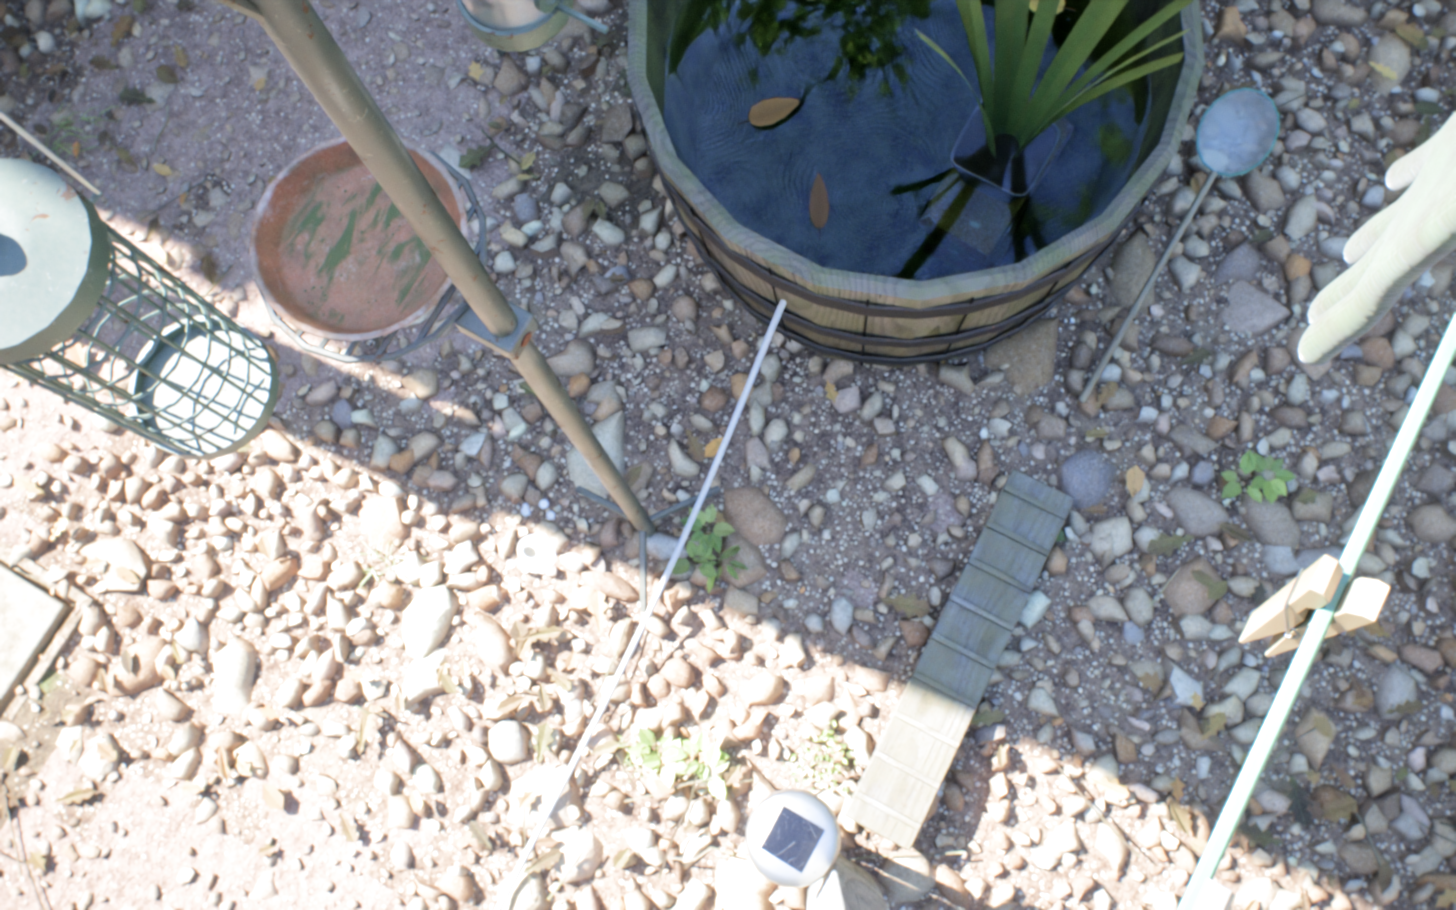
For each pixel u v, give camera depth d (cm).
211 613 185.2
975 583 176.1
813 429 187.1
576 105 199.9
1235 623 176.6
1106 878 170.7
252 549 186.9
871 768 169.4
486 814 176.9
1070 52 149.9
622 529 184.0
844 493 184.6
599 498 181.7
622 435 188.0
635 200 196.8
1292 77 196.1
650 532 180.0
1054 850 170.3
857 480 184.9
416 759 178.5
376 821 176.1
